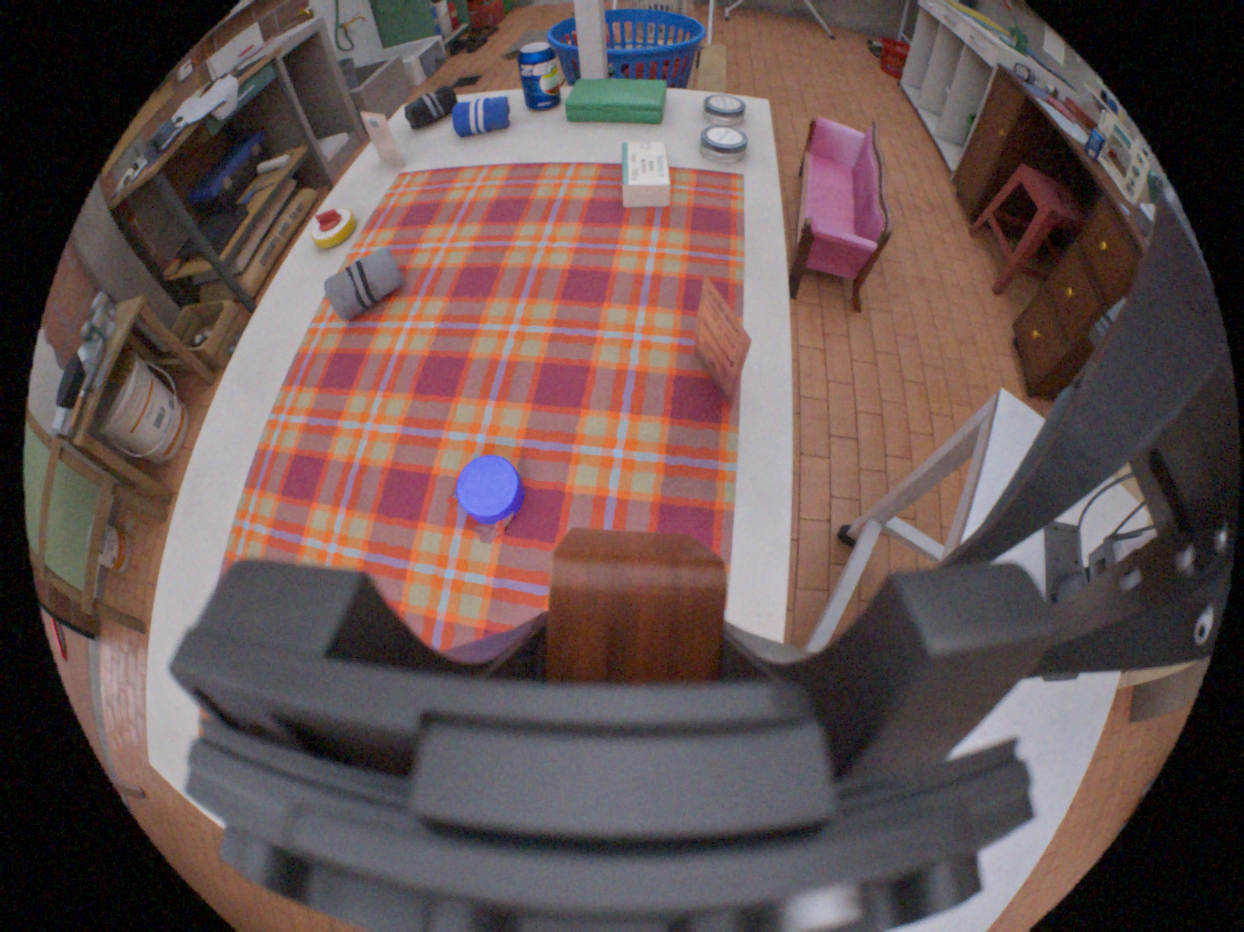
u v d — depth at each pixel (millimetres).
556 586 114
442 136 697
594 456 464
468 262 565
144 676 1029
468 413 485
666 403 483
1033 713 410
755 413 478
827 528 1210
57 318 699
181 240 1394
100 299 884
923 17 1603
